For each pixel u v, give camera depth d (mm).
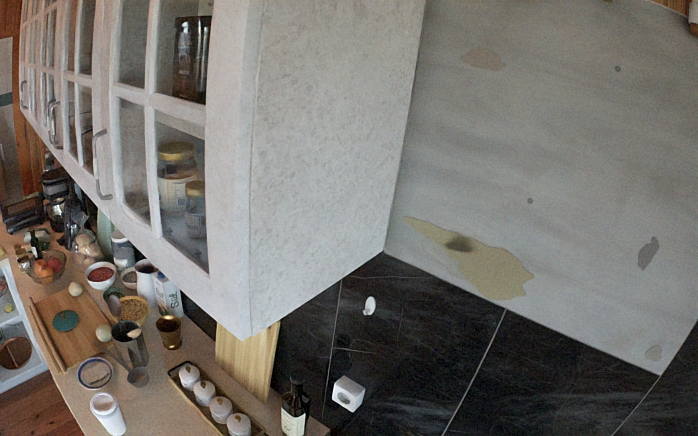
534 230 557
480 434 726
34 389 1603
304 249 527
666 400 456
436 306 702
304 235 515
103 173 644
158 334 1260
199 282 500
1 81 3763
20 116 2578
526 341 611
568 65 453
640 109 407
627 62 398
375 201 647
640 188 438
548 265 557
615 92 424
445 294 684
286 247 492
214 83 364
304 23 372
